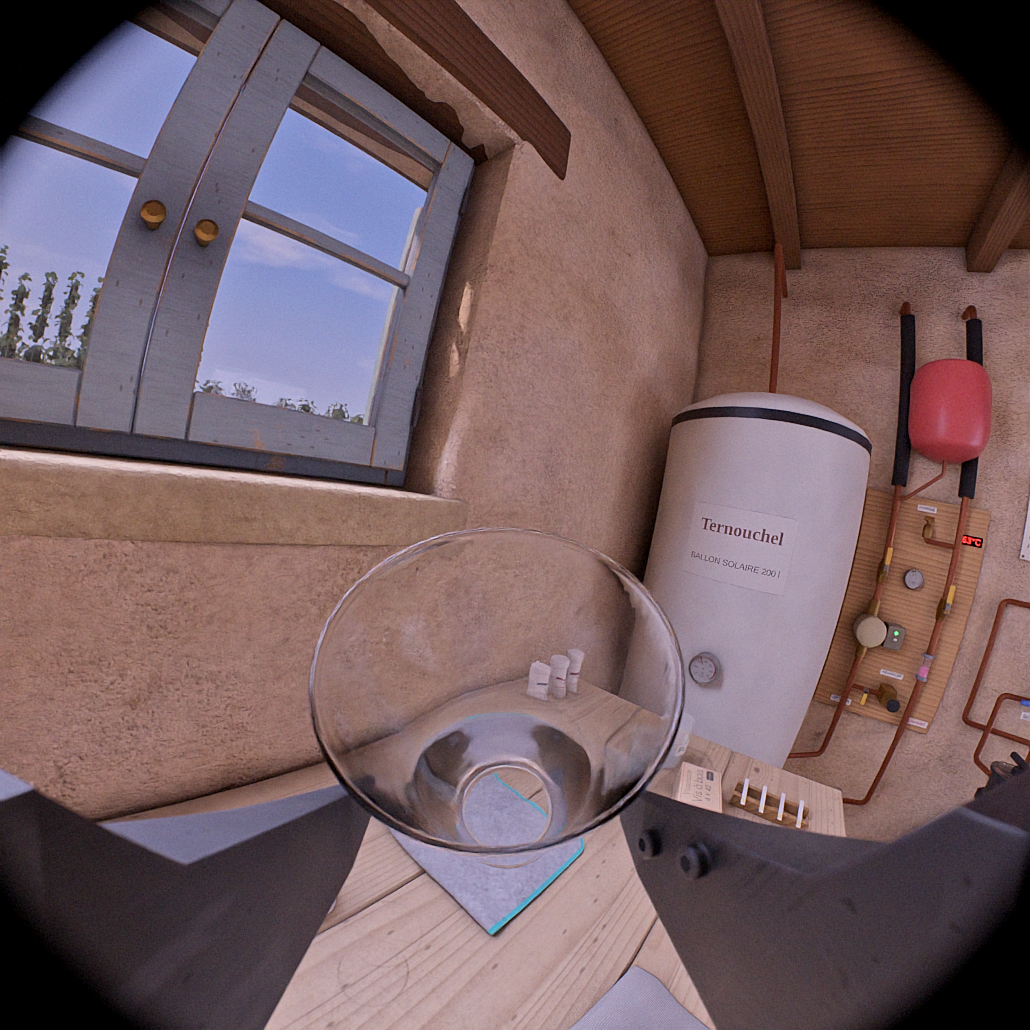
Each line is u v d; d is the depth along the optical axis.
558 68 0.503
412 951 0.220
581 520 0.848
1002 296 0.631
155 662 0.293
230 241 0.321
